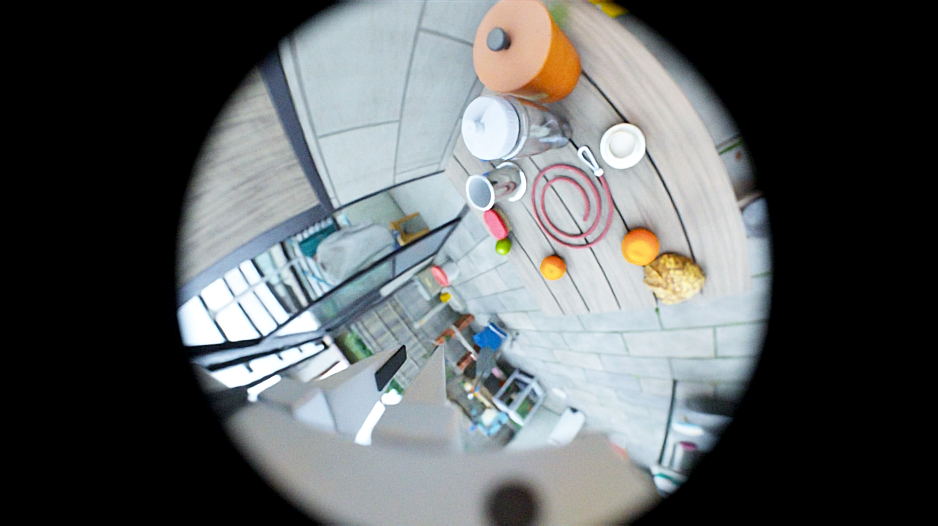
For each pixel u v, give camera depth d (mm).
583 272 405
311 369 4323
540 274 529
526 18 100
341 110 218
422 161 531
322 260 1257
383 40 150
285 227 337
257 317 1204
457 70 275
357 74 179
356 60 157
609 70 152
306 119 186
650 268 260
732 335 436
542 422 2945
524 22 104
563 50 128
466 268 2201
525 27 108
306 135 210
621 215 286
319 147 250
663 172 184
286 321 823
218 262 217
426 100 315
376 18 115
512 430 3230
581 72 189
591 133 233
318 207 381
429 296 2701
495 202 360
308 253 1372
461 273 2385
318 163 278
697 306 566
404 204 2523
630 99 160
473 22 179
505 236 499
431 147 492
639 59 116
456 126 463
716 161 118
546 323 1628
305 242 1217
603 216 301
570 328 1411
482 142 163
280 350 1112
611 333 1097
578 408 2126
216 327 635
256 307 1287
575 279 434
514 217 475
